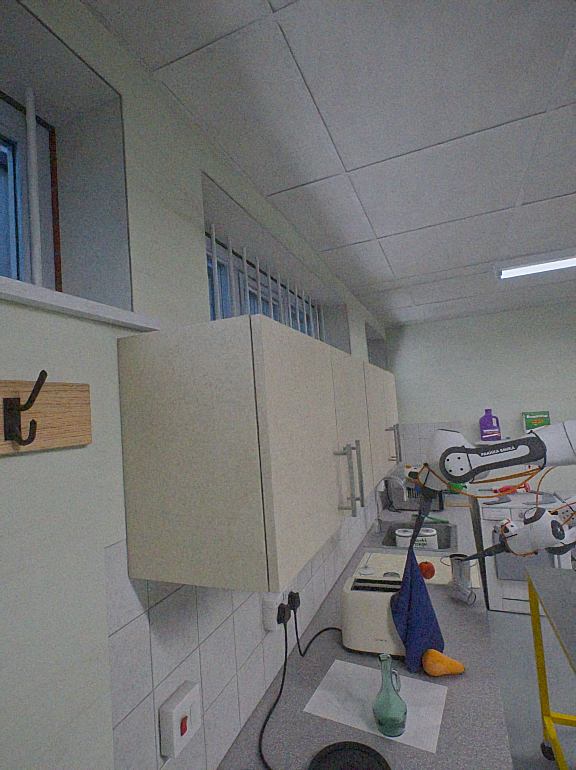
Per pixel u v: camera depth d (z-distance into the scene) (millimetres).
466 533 2384
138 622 740
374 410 1492
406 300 3092
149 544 709
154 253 874
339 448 998
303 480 747
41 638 571
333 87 993
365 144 1217
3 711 517
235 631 1038
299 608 1442
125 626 713
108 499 701
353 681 1167
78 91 807
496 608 3184
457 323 3891
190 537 676
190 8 776
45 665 573
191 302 987
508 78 1005
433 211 1678
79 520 645
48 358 620
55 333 635
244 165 1276
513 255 2274
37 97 814
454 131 1188
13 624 538
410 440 4033
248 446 638
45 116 865
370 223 1746
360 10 805
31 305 600
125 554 726
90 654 641
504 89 1040
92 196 851
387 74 966
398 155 1283
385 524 2675
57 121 882
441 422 3927
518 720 2107
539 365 3620
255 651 1123
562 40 908
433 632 1214
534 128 1201
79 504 647
